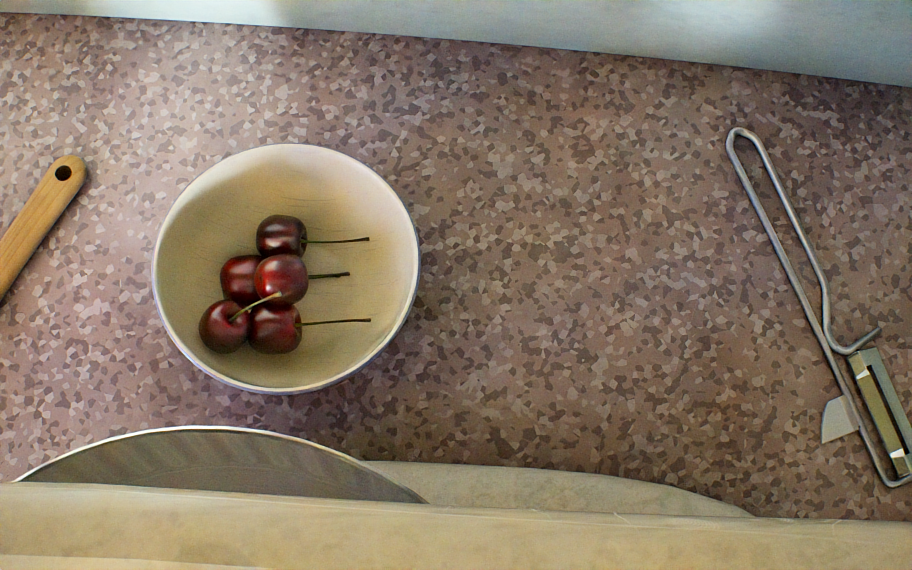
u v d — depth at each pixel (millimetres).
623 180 585
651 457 542
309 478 398
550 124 593
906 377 556
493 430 545
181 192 523
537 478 509
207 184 530
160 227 518
